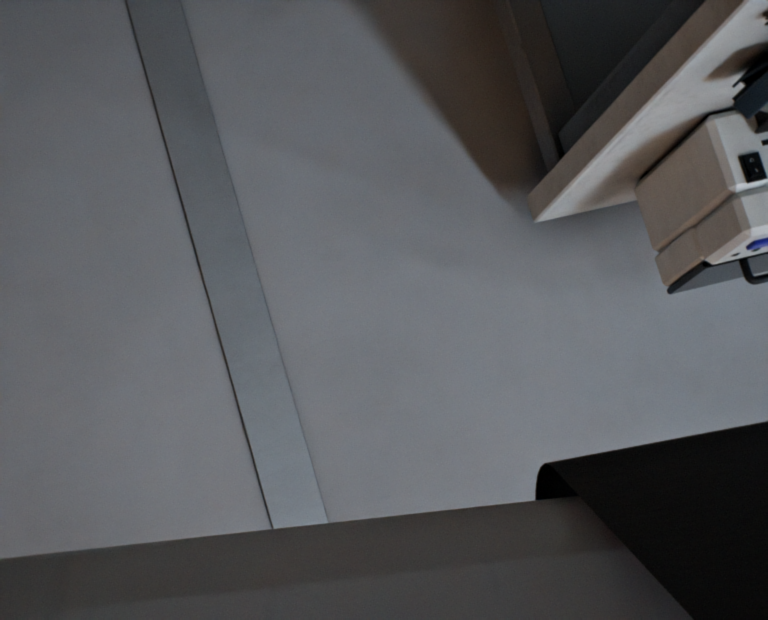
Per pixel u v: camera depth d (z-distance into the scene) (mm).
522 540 61
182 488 1627
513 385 1722
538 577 59
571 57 1824
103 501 1608
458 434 1698
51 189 1669
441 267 1736
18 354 1624
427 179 1755
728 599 52
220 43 1742
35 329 1633
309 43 1763
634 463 65
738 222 1501
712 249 1558
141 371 1645
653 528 58
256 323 1678
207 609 59
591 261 1773
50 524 1593
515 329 1737
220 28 1746
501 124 1788
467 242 1748
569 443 1720
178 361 1655
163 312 1663
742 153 1510
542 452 1712
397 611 58
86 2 1722
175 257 1679
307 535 64
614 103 1501
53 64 1699
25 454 1603
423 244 1738
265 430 1654
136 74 1715
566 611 57
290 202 1718
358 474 1667
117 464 1619
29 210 1659
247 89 1737
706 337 1780
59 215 1664
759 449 65
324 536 64
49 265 1650
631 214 1795
